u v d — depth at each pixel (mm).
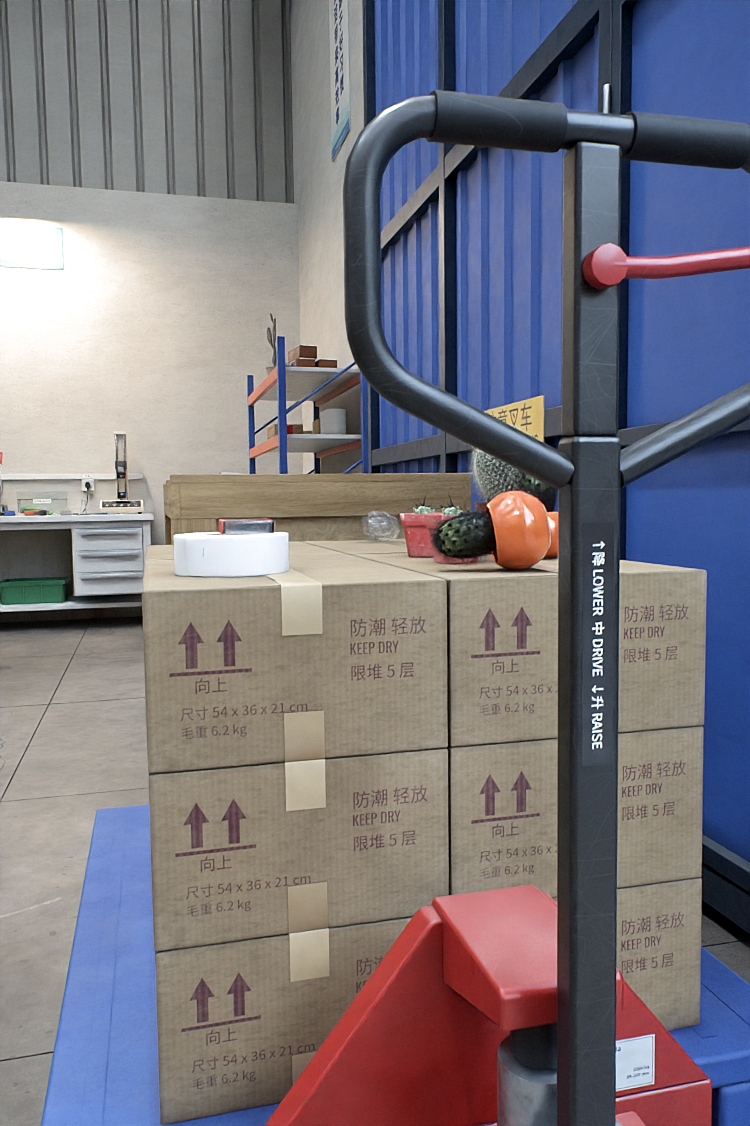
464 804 1088
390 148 643
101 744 3174
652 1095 1013
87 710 3698
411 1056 932
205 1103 1033
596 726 715
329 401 5877
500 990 782
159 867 998
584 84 2275
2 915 1868
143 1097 1073
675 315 1887
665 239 1914
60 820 2420
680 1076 1020
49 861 2145
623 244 2053
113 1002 1276
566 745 721
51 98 6467
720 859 1750
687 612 1147
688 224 1833
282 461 4640
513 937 873
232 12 6742
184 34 6666
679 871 1174
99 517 5885
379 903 1069
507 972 809
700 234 1795
